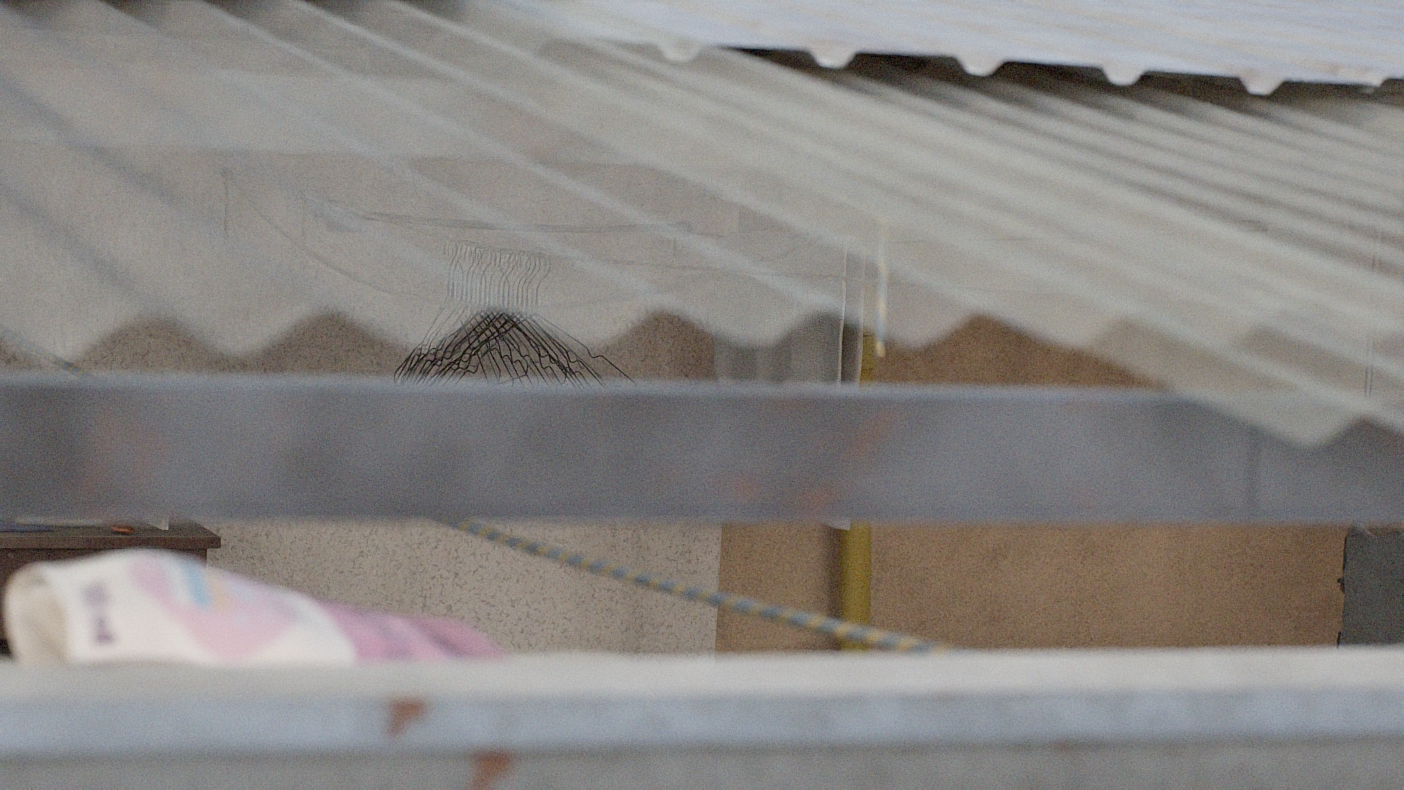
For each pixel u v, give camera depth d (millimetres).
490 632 7043
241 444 1636
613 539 7113
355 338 6883
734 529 7366
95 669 1658
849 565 7341
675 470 1712
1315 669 1836
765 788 1445
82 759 1343
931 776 1470
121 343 6724
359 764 1382
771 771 1444
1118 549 7685
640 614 7150
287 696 1618
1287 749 1527
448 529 6990
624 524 7118
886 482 1752
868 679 1739
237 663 1805
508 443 1681
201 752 1350
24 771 1336
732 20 3127
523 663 1733
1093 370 7618
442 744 1385
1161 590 7732
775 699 1566
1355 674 1827
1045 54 3021
